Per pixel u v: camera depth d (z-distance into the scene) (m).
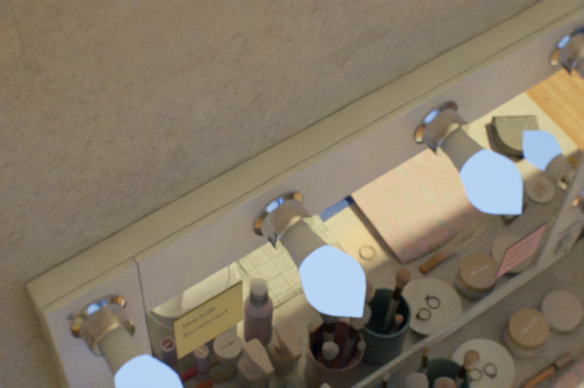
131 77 0.717
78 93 0.695
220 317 1.003
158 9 0.683
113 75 0.704
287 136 0.904
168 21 0.698
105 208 0.813
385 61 0.912
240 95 0.815
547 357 1.572
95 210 0.807
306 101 0.881
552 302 1.607
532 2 1.001
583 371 1.545
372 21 0.852
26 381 0.934
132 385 0.795
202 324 0.990
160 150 0.803
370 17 0.846
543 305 1.603
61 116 0.701
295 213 0.888
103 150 0.758
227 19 0.736
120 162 0.782
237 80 0.798
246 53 0.779
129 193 0.819
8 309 0.831
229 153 0.866
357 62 0.885
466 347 1.563
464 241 1.275
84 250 0.838
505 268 1.462
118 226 0.843
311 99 0.883
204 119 0.809
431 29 0.920
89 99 0.707
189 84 0.764
